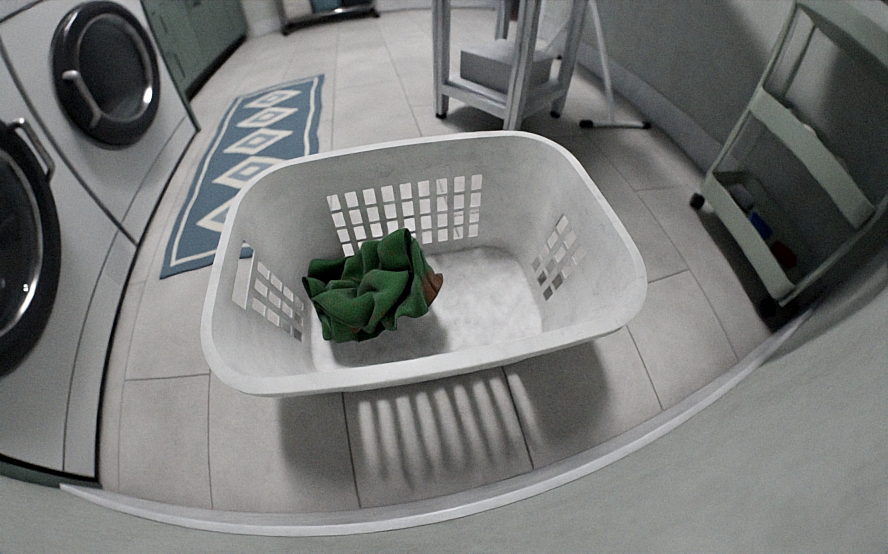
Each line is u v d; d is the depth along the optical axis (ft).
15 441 0.560
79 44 1.140
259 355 1.283
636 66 3.569
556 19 4.968
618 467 0.961
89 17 1.125
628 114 3.678
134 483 1.242
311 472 1.465
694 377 1.648
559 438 1.546
